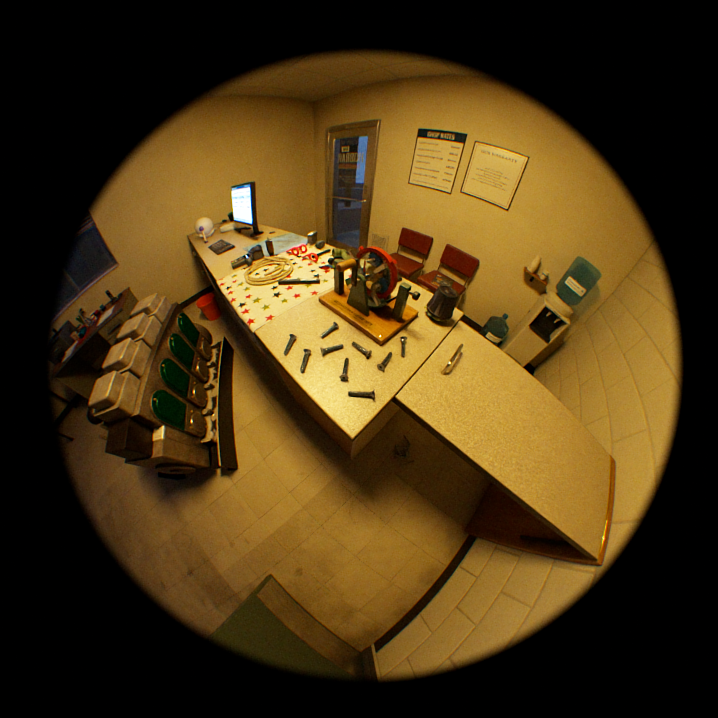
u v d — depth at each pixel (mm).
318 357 498
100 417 336
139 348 556
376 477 1120
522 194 859
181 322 900
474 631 236
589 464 333
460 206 1311
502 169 815
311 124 1304
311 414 1081
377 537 886
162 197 862
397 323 572
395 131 1045
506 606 263
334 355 507
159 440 557
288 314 589
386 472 1144
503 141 627
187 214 1232
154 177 638
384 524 939
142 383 538
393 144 1177
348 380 466
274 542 791
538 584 252
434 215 1550
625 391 416
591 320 937
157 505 689
